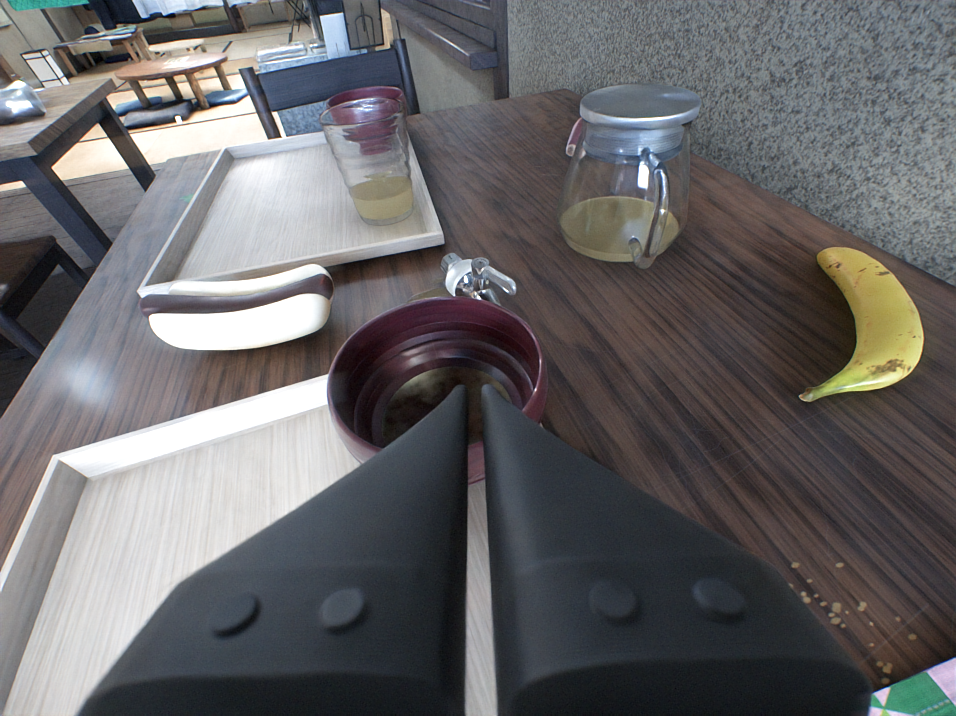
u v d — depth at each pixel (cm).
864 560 19.9
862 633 17.9
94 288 42.4
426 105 235.4
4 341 139.9
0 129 112.6
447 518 5.9
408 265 41.0
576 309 34.4
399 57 100.8
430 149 63.0
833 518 21.3
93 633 19.7
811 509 21.7
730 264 37.1
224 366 32.8
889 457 23.4
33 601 20.6
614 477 6.6
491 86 128.0
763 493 22.5
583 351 31.0
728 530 21.3
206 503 23.9
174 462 26.1
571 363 30.2
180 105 355.8
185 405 30.2
